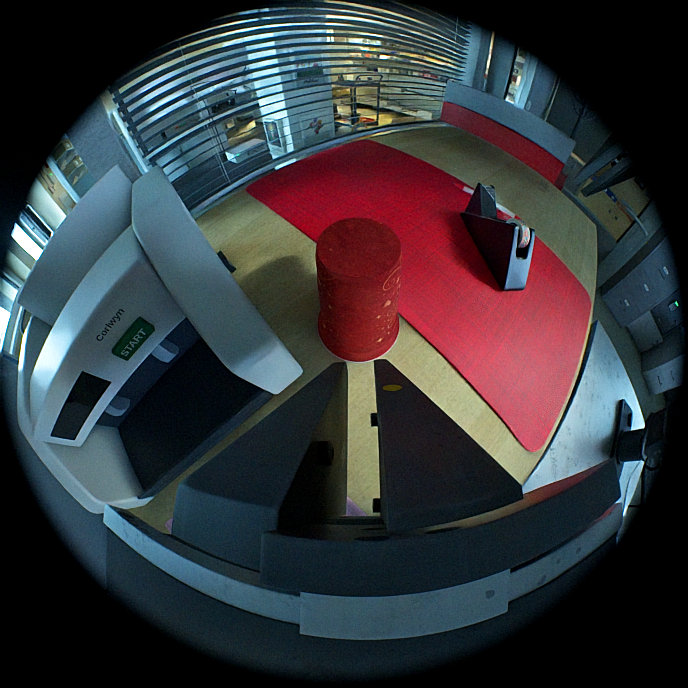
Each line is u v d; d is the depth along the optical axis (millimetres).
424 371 207
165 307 117
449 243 262
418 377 206
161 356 156
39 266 71
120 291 84
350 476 177
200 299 109
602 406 201
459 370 203
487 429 182
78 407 86
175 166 1803
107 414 148
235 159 1620
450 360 208
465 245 261
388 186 312
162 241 94
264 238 280
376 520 53
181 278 103
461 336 216
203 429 174
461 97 260
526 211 304
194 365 196
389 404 57
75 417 85
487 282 239
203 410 180
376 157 357
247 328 121
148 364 167
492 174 354
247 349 123
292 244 272
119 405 146
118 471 131
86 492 75
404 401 58
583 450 183
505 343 210
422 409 52
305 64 325
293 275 253
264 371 147
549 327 214
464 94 248
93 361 87
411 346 217
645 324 794
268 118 546
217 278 111
